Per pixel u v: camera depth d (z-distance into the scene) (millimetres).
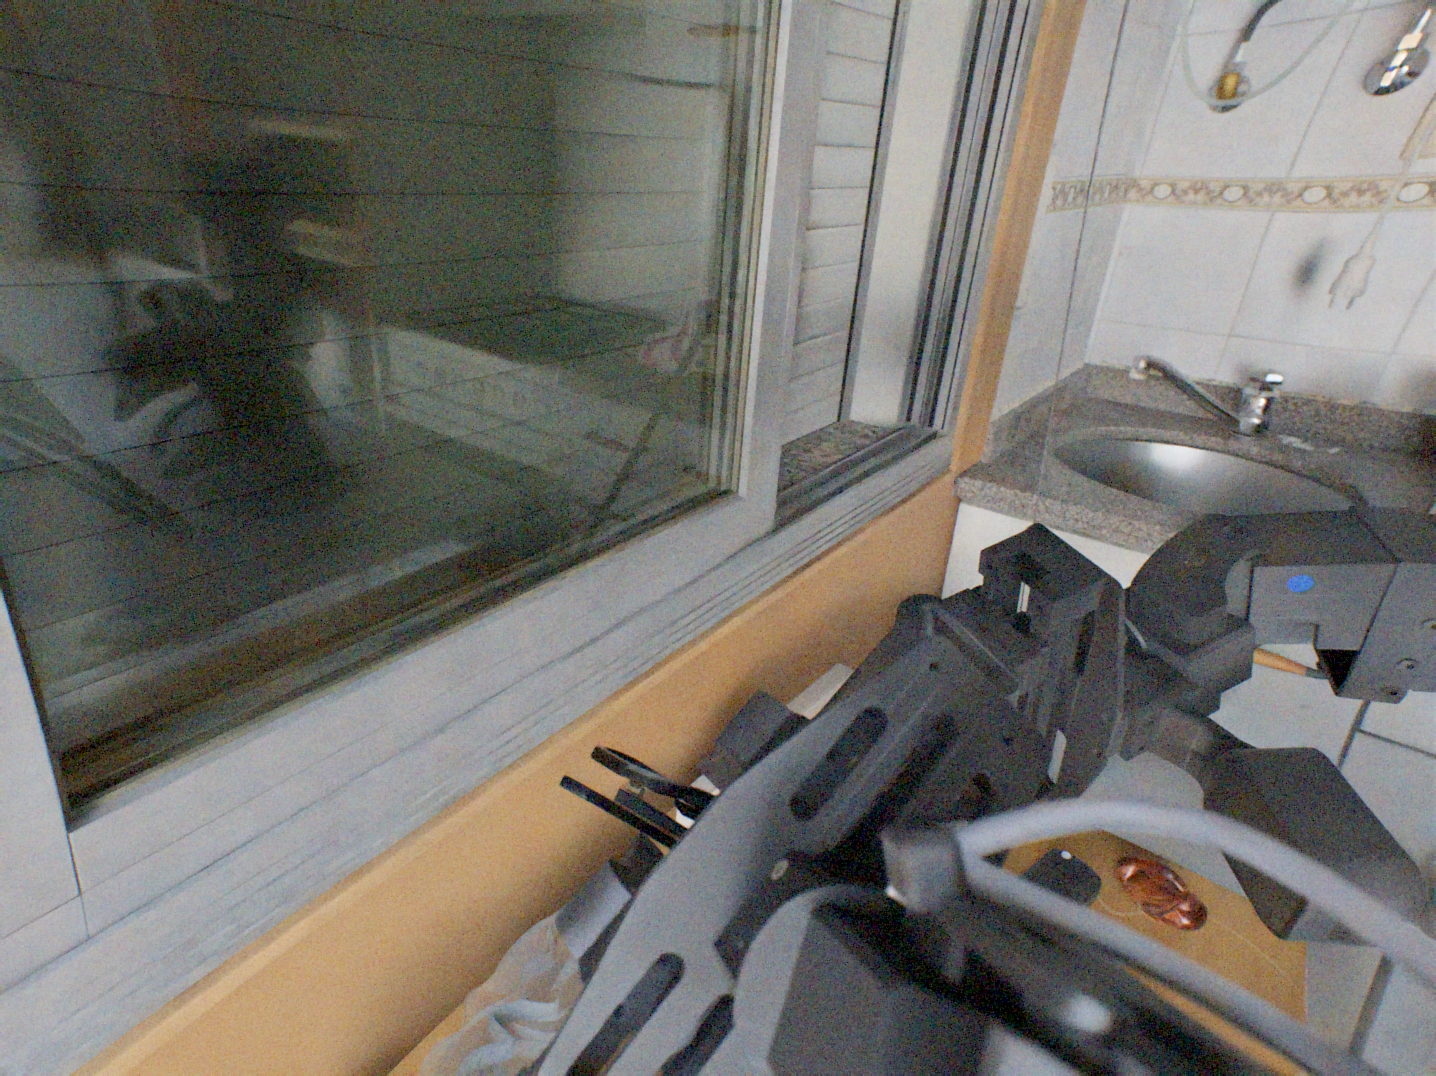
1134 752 336
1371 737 1041
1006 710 208
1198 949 648
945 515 1234
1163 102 1459
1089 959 121
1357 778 1062
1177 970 116
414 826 525
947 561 1309
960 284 1076
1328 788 287
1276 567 355
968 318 1062
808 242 1012
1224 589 340
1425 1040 750
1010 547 311
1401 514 368
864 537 974
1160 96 1459
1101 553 1150
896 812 201
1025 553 309
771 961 155
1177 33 1427
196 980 437
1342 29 1331
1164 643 339
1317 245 1399
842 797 197
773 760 195
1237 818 305
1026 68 965
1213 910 681
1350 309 1399
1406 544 351
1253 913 683
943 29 1017
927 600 328
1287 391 1469
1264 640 377
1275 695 1081
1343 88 1342
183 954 426
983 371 1137
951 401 1105
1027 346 1312
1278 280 1437
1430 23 1293
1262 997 622
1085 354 1634
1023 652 304
